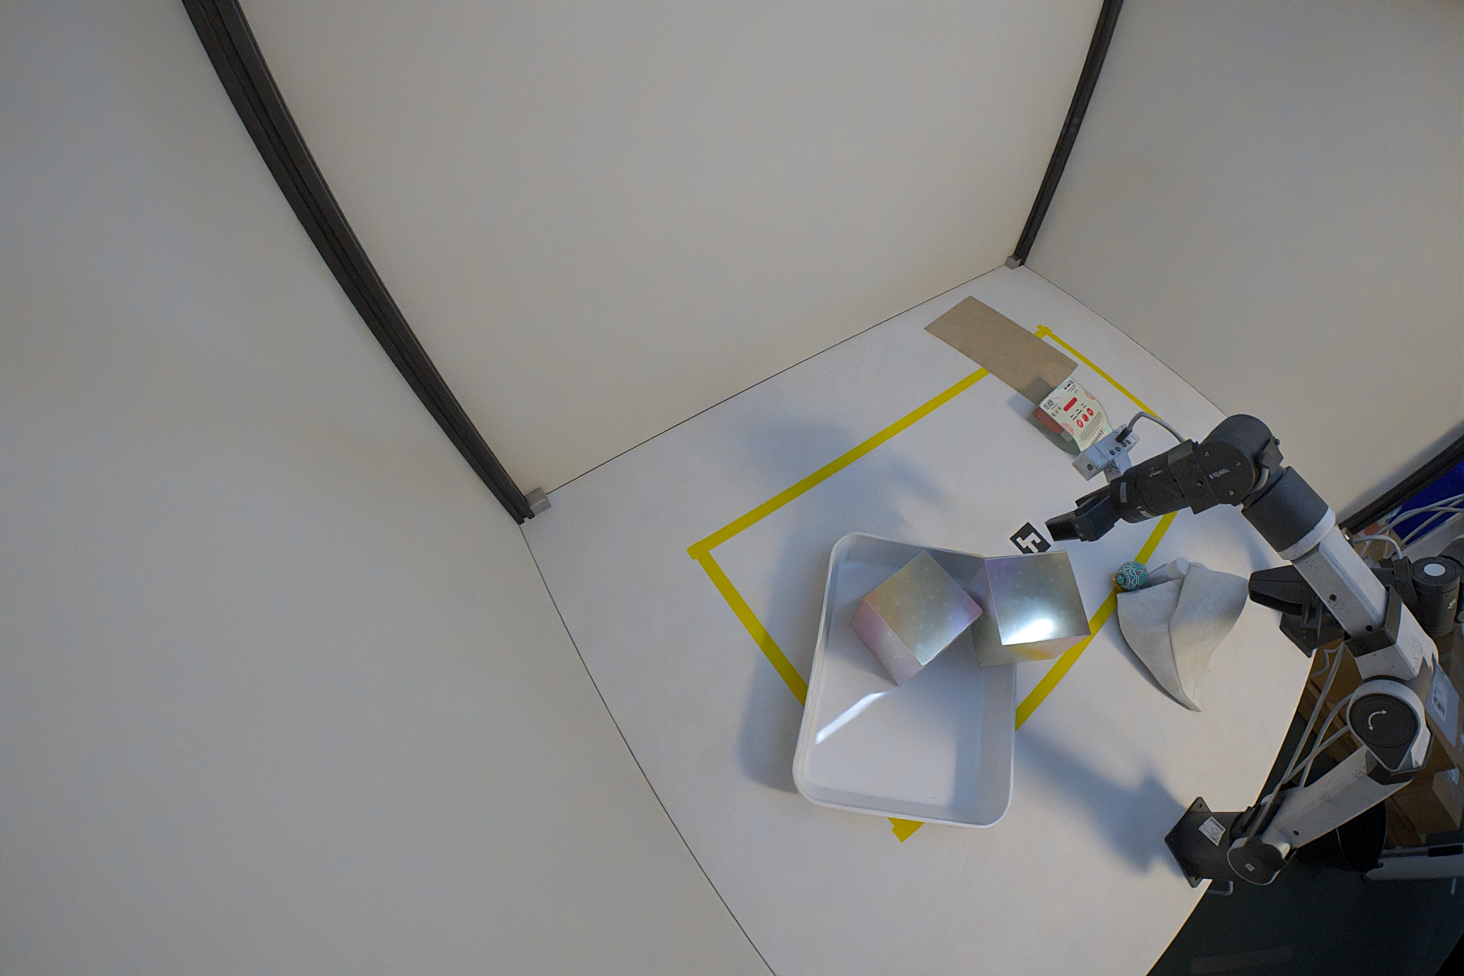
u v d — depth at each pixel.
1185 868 0.357
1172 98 0.580
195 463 0.105
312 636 0.128
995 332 0.926
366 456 0.253
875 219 0.706
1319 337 0.537
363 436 0.262
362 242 0.344
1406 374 0.402
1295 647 0.488
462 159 0.348
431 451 0.413
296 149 0.245
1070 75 0.674
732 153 0.493
